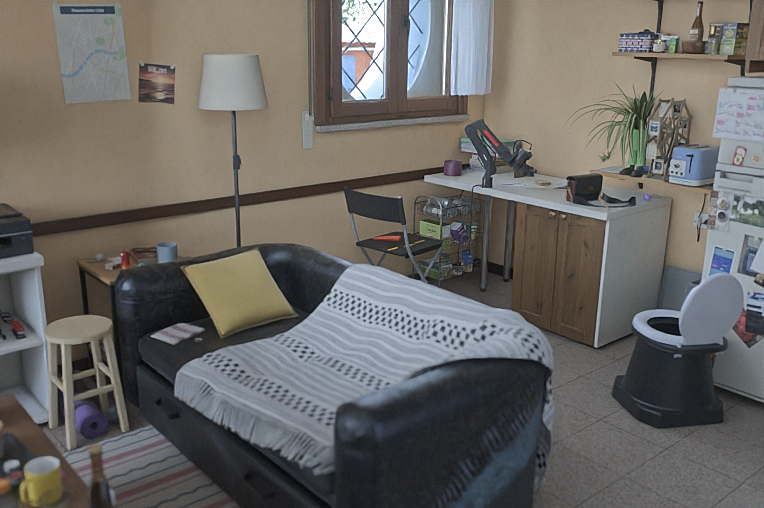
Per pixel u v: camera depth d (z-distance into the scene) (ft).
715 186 10.979
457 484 7.216
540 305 13.877
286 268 11.205
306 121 13.674
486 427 7.310
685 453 9.886
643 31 12.939
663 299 14.084
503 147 14.058
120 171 11.644
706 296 9.842
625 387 11.108
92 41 10.946
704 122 12.997
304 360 9.240
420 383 6.946
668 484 9.190
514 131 16.198
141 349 9.906
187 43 11.897
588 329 13.121
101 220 11.564
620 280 13.077
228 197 12.927
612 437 10.257
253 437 7.774
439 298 9.031
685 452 9.910
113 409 10.440
